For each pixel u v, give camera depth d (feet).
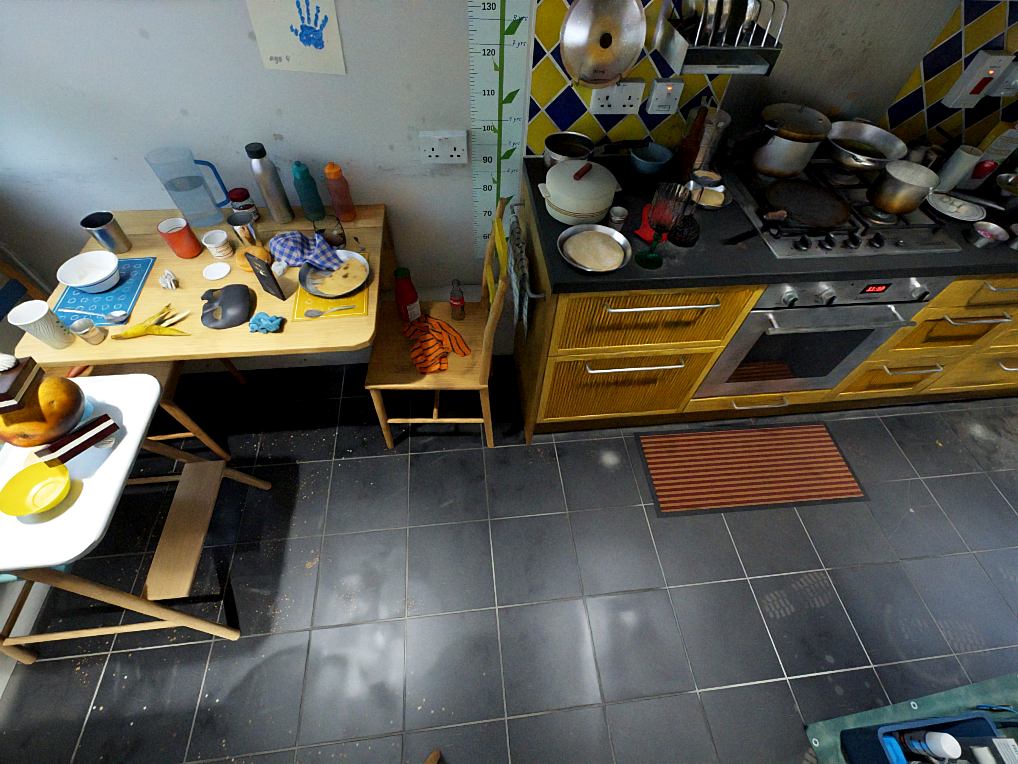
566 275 3.747
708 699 4.557
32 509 2.882
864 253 4.079
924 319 4.771
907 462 6.270
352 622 4.814
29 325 3.442
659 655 4.764
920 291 4.275
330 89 4.133
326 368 6.758
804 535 5.595
